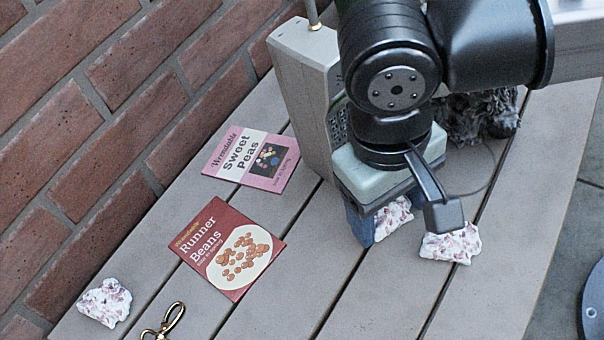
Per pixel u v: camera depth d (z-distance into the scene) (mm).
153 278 519
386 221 475
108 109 504
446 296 438
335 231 511
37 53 408
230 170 591
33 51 403
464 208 494
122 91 509
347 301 457
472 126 525
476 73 288
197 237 537
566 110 546
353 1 664
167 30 535
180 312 478
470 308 425
